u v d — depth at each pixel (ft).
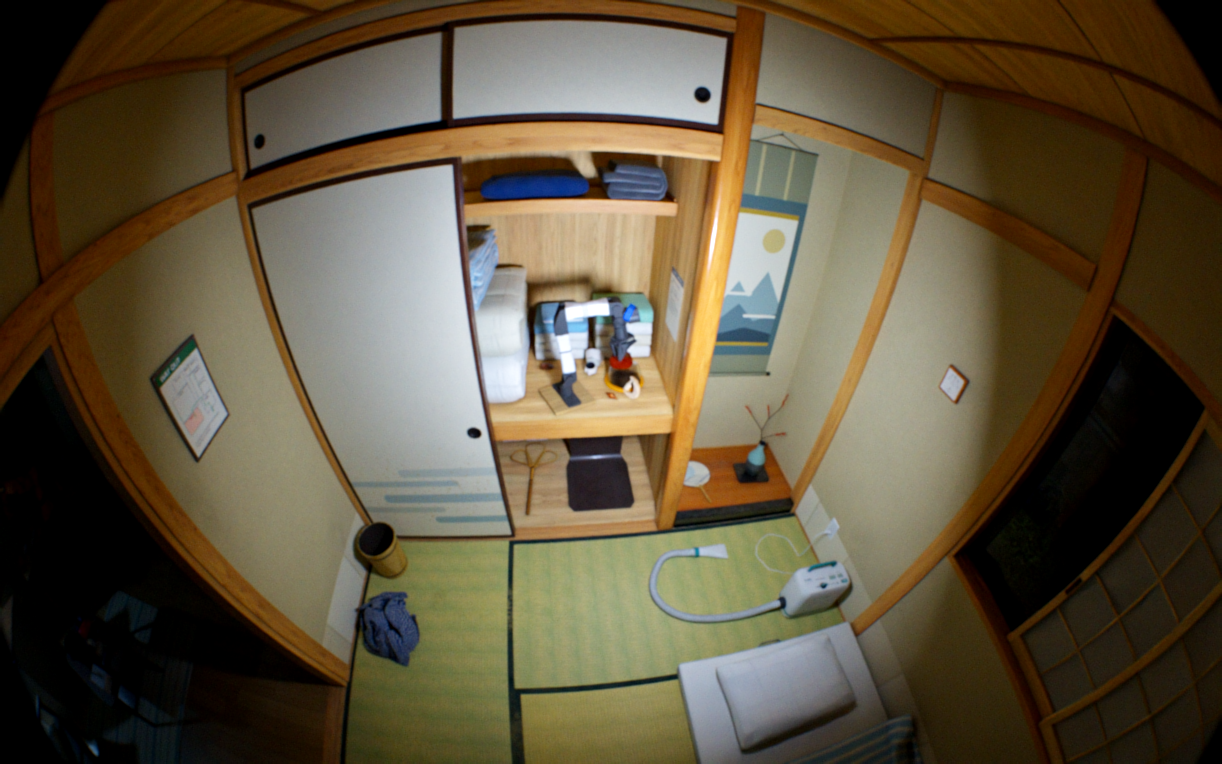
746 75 3.123
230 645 4.245
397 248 3.792
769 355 7.746
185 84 1.227
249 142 2.513
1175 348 1.095
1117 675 1.249
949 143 3.374
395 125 3.033
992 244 3.197
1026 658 2.617
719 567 7.127
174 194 1.747
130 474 1.538
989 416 3.564
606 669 5.555
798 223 6.065
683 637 6.048
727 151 3.662
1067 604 2.302
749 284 6.707
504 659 5.498
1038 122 1.989
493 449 5.832
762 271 6.575
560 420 6.067
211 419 2.769
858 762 3.866
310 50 2.070
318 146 2.892
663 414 6.346
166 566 4.737
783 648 5.352
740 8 2.628
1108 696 1.252
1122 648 1.361
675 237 5.838
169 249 1.892
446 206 3.639
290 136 2.693
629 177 5.287
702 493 8.133
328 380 4.600
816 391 7.322
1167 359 1.204
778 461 8.900
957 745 3.062
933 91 3.159
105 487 5.261
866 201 5.257
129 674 2.151
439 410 5.244
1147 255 1.235
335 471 5.559
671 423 6.369
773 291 6.852
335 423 5.048
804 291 6.948
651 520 7.861
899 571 5.024
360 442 5.344
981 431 3.691
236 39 1.344
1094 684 1.549
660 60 3.016
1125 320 1.657
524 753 4.378
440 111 3.068
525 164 5.942
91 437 1.107
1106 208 1.569
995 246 3.160
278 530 3.875
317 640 4.185
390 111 2.920
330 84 2.500
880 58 2.955
